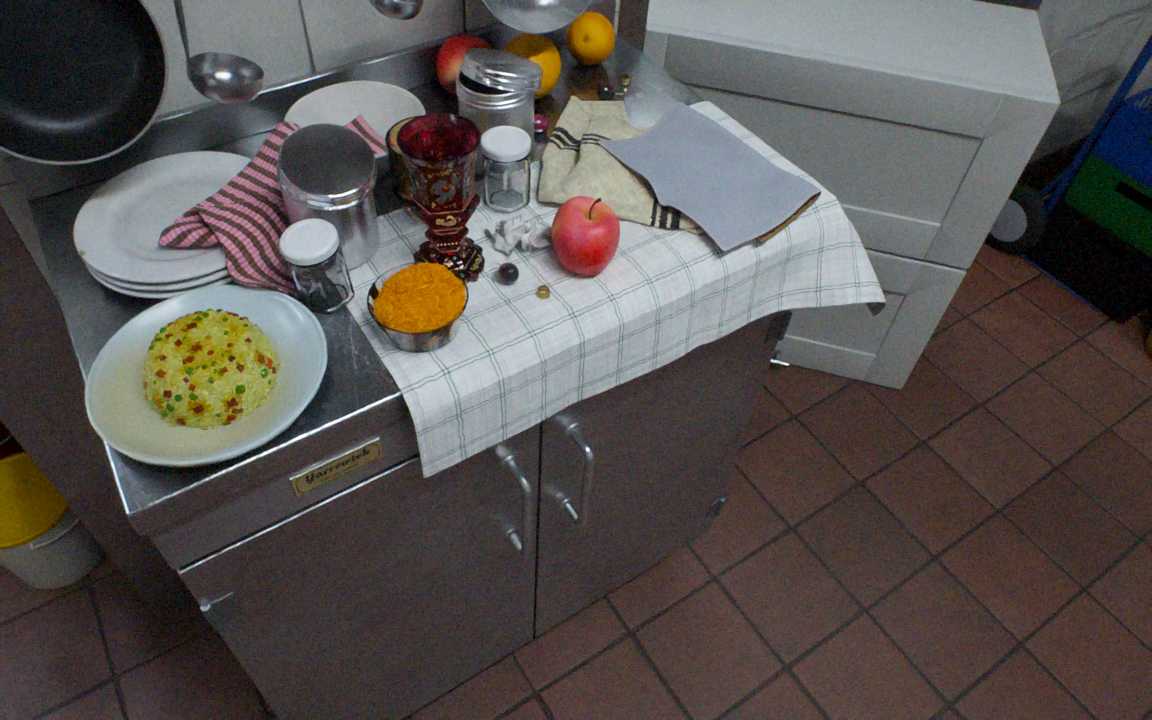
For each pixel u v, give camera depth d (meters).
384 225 0.834
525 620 1.233
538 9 0.923
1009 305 2.102
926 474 1.740
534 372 0.748
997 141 1.400
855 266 0.908
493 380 0.724
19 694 1.368
